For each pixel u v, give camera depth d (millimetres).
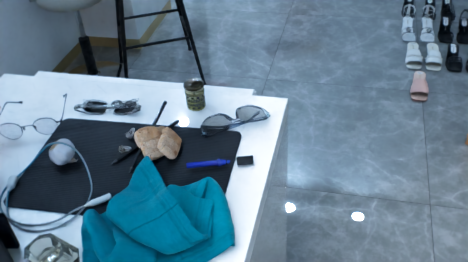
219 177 935
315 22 3289
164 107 1033
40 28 2737
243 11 3469
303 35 3165
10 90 1208
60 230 862
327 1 3516
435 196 2072
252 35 3202
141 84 1198
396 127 2425
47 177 961
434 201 2052
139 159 986
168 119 1086
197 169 955
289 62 2930
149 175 914
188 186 904
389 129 2417
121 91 1179
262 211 920
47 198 918
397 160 2249
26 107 1150
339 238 1935
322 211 2044
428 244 1891
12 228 871
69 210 892
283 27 3261
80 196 917
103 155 1001
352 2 3483
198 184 883
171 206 817
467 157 2239
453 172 2172
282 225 1279
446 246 1879
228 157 976
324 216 2023
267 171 945
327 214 2030
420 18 3252
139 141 973
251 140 1017
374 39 3079
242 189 913
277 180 1086
